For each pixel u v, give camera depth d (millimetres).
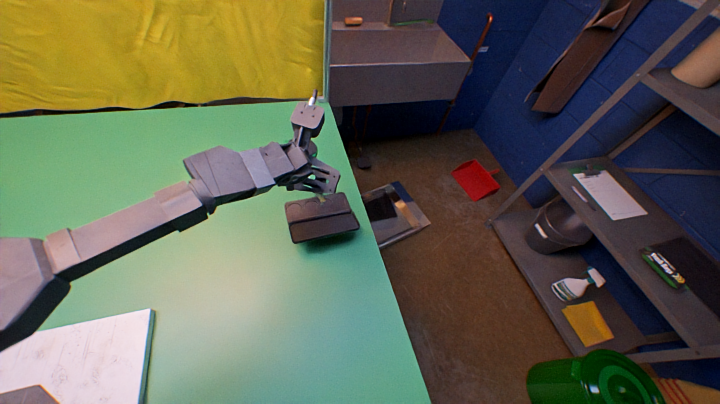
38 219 613
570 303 1508
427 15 1531
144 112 846
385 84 1335
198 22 727
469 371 1340
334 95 1312
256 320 545
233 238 640
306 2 737
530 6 1659
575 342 1390
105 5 653
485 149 2323
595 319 1461
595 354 1073
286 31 783
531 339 1462
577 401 1046
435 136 2347
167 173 725
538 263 1632
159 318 528
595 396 1001
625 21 1272
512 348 1425
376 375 515
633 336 1442
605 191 1312
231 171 316
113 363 466
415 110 2114
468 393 1287
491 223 1798
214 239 633
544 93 1587
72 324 506
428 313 1479
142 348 483
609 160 1461
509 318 1513
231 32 771
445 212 1887
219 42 783
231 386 480
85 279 553
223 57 819
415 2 1459
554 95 1583
